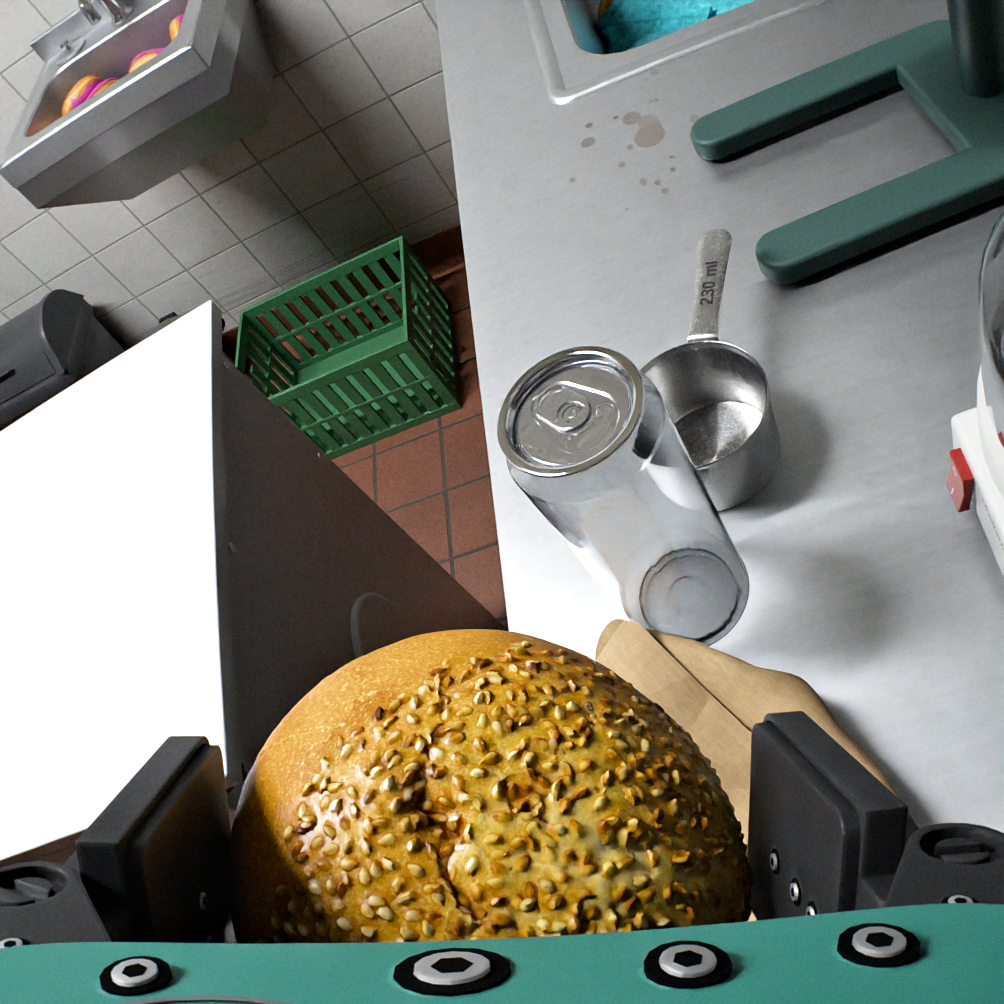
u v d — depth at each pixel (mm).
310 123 1821
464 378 1964
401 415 1927
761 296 579
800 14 703
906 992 57
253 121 1546
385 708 129
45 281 2048
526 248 692
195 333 917
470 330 2029
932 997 56
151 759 124
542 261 678
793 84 632
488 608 1661
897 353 518
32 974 63
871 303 542
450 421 1920
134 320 2181
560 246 678
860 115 621
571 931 112
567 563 543
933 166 544
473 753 123
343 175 1932
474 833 117
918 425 491
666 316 603
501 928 112
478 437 1867
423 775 121
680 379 536
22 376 1934
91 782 684
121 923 96
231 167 1880
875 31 658
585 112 748
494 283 687
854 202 556
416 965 65
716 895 121
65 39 1536
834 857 104
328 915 115
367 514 1192
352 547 1104
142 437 869
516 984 62
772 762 128
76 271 2039
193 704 678
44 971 64
